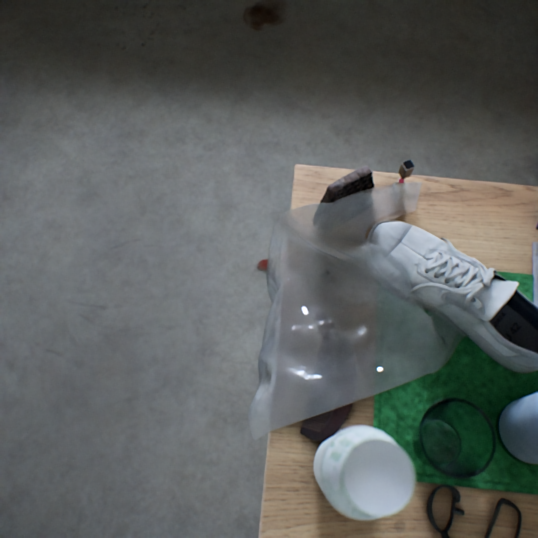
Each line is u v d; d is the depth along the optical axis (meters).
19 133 1.801
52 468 1.437
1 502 1.407
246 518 1.398
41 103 1.844
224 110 1.840
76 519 1.394
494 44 1.949
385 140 1.803
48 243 1.663
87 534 1.382
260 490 1.422
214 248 1.662
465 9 2.005
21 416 1.483
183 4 2.003
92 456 1.448
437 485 0.728
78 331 1.567
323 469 0.506
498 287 0.723
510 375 0.776
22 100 1.847
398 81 1.888
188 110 1.838
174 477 1.431
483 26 1.978
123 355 1.544
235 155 1.778
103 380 1.519
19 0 2.003
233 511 1.404
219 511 1.404
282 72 1.897
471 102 1.859
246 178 1.748
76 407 1.492
